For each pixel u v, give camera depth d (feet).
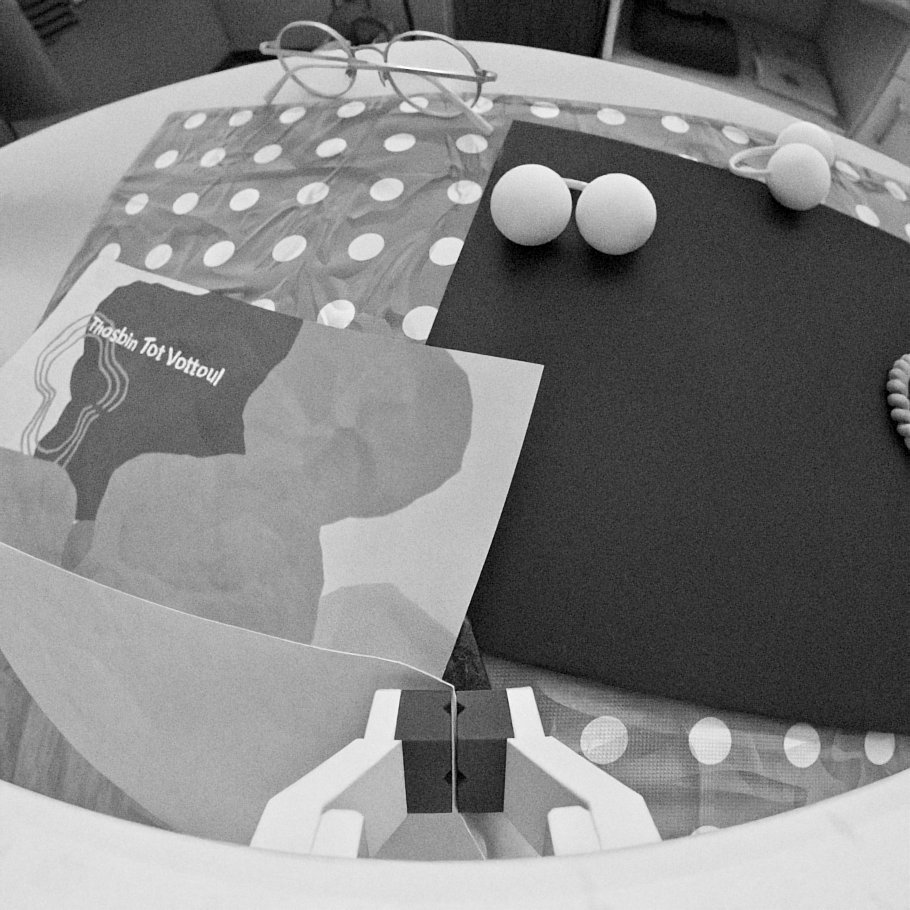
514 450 0.428
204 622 0.315
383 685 0.323
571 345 0.547
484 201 0.630
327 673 0.320
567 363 0.539
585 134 0.674
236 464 0.532
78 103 2.413
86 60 3.600
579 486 0.492
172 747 0.371
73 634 0.346
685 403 0.516
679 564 0.458
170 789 0.398
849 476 0.474
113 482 0.533
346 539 0.482
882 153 2.643
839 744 0.390
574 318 0.559
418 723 0.256
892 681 0.393
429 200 0.654
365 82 0.783
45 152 0.834
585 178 0.639
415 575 0.444
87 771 2.780
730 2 3.346
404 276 0.609
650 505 0.480
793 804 0.374
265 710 0.342
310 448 0.529
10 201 0.783
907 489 0.462
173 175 0.727
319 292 0.609
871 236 0.594
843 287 0.561
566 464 0.500
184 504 0.519
